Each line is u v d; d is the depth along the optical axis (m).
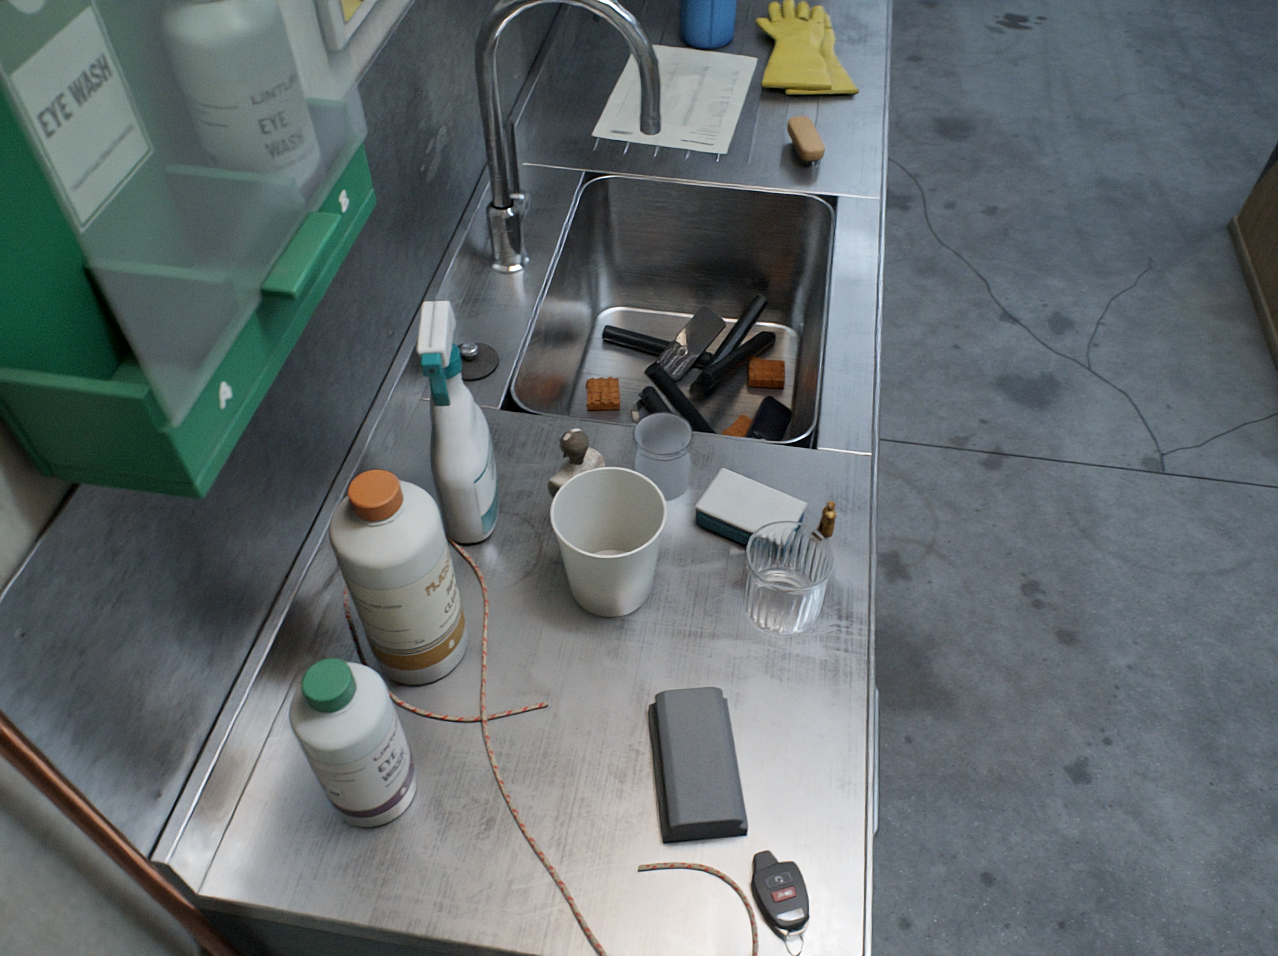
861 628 0.992
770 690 0.947
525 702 0.937
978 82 3.446
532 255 1.377
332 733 0.747
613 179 1.507
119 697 0.711
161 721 0.768
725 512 1.044
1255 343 2.598
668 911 0.818
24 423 0.564
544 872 0.838
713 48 1.748
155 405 0.543
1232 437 2.385
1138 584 2.112
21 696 0.612
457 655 0.949
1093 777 1.837
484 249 1.378
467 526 1.028
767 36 1.781
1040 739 1.884
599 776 0.891
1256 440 2.379
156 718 0.761
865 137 1.572
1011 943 1.651
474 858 0.845
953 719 1.908
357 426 1.062
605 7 1.078
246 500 0.851
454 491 0.985
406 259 1.141
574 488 0.968
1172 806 1.803
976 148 3.183
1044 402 2.457
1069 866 1.733
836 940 0.805
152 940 0.805
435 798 0.878
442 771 0.894
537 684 0.949
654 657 0.968
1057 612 2.065
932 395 2.471
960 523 2.212
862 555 1.049
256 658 0.888
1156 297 2.715
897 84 3.437
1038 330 2.627
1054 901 1.695
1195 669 1.982
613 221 1.558
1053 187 3.046
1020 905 1.690
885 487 2.278
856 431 1.165
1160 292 2.728
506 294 1.323
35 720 0.627
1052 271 2.786
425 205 1.180
